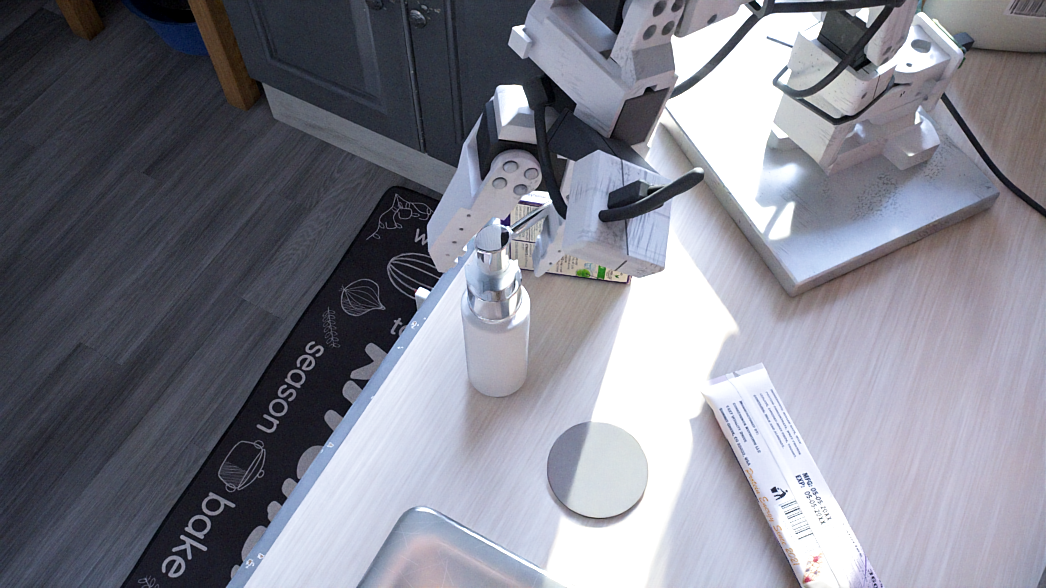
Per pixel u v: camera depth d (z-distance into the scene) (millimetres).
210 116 1834
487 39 1275
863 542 489
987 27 661
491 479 505
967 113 653
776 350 550
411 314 1595
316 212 1713
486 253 413
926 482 508
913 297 571
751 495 502
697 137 613
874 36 467
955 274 580
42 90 1866
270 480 1434
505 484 504
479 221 401
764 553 486
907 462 514
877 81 499
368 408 526
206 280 1631
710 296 569
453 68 1367
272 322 1589
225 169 1764
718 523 494
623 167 312
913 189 592
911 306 567
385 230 1683
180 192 1733
